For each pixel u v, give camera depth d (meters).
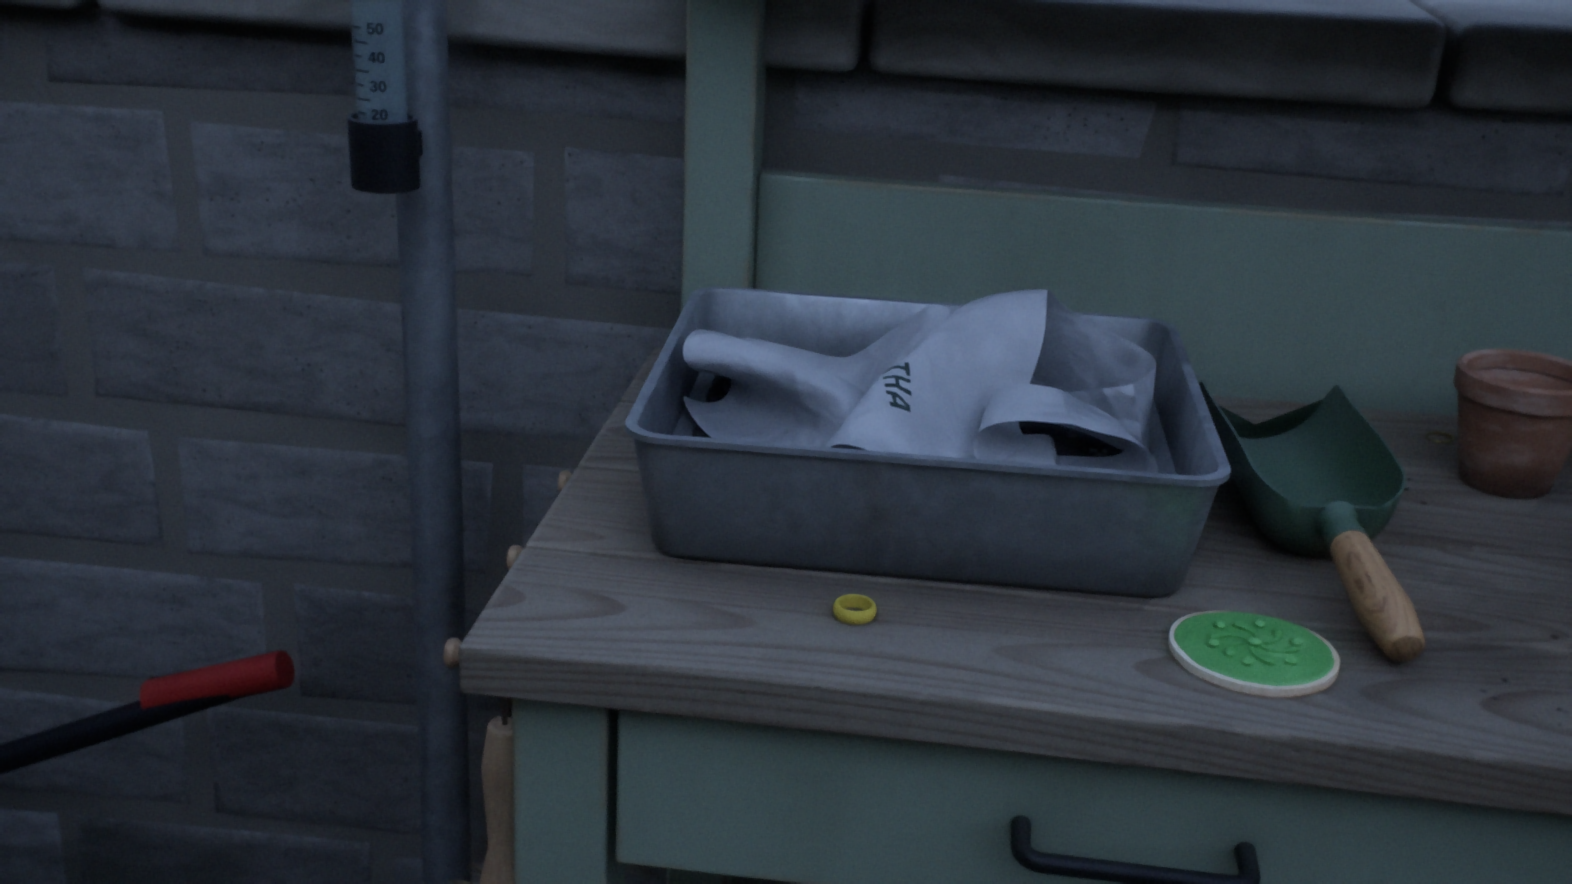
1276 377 1.366
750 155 1.324
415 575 1.458
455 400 1.403
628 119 1.409
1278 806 0.918
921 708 0.891
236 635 1.643
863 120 1.384
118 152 1.474
